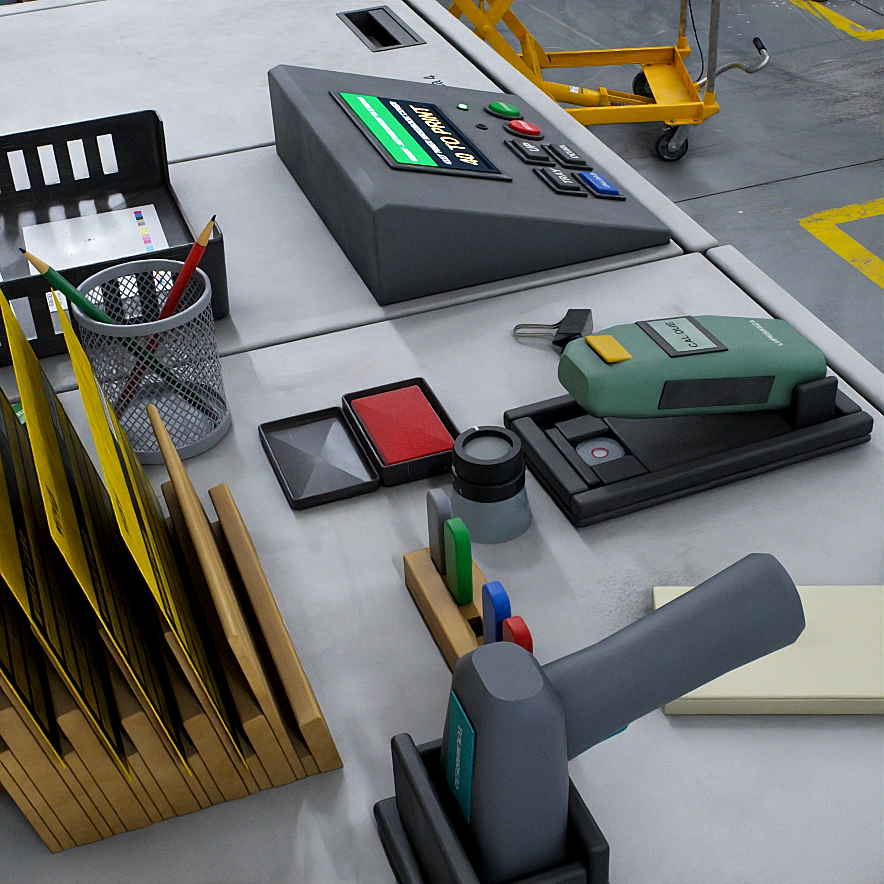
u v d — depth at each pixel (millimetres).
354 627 735
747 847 610
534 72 3498
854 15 4360
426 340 965
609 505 787
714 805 630
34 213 1146
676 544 778
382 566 774
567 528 794
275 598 756
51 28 1532
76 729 588
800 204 3319
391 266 989
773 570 550
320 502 818
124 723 596
